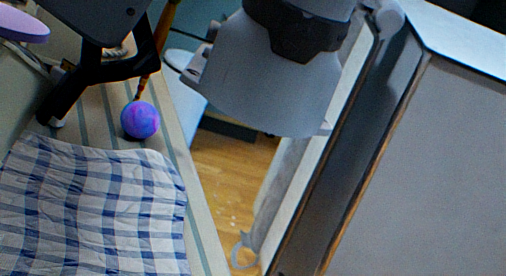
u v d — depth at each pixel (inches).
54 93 26.35
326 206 86.18
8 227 28.39
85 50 26.06
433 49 73.40
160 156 36.44
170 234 32.20
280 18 41.82
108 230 30.72
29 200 30.13
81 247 29.22
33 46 37.83
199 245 32.57
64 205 30.80
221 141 132.17
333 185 86.11
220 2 121.29
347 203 81.26
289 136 44.35
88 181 32.66
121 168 34.23
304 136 45.19
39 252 28.03
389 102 79.06
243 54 42.92
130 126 36.52
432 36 77.15
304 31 42.09
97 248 29.57
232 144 133.00
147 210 32.88
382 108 80.19
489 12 154.12
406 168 78.72
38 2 25.17
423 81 75.09
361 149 82.02
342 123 82.03
